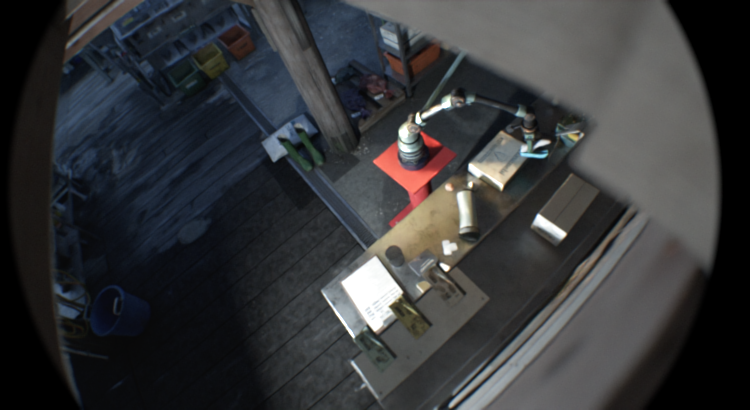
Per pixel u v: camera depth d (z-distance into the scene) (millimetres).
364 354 926
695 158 90
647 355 109
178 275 2859
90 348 2425
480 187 1576
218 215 3098
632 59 90
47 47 459
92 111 5211
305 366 2179
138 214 3436
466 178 1622
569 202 903
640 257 250
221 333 2461
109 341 2610
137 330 2578
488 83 3056
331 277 2469
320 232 2700
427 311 942
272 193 3058
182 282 2808
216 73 4415
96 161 4291
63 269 2876
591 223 956
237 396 2176
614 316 190
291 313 2404
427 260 1442
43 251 225
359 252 2514
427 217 1569
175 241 3079
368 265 1516
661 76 85
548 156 1540
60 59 497
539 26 158
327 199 2857
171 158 3774
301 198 2936
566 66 161
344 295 1479
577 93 167
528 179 1530
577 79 161
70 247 3010
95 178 4075
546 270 927
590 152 133
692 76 75
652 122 98
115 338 2682
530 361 528
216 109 4028
